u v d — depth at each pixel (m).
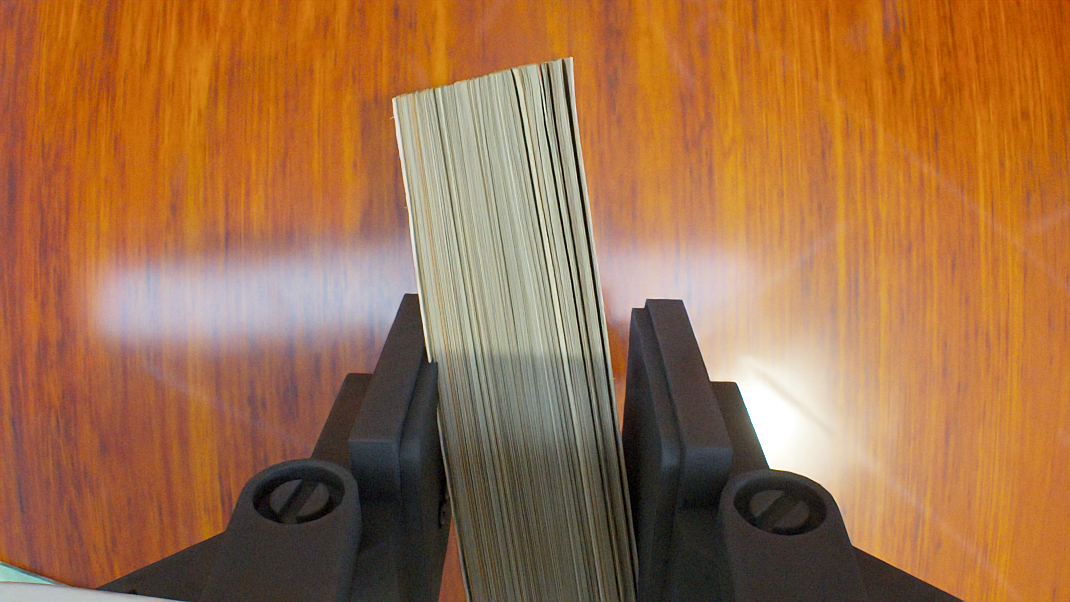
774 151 0.202
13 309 0.210
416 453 0.084
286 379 0.207
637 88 0.203
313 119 0.206
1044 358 0.201
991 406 0.202
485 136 0.099
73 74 0.208
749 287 0.203
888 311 0.202
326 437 0.095
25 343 0.210
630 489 0.112
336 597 0.064
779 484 0.081
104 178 0.208
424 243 0.099
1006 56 0.200
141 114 0.207
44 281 0.209
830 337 0.203
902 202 0.202
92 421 0.209
